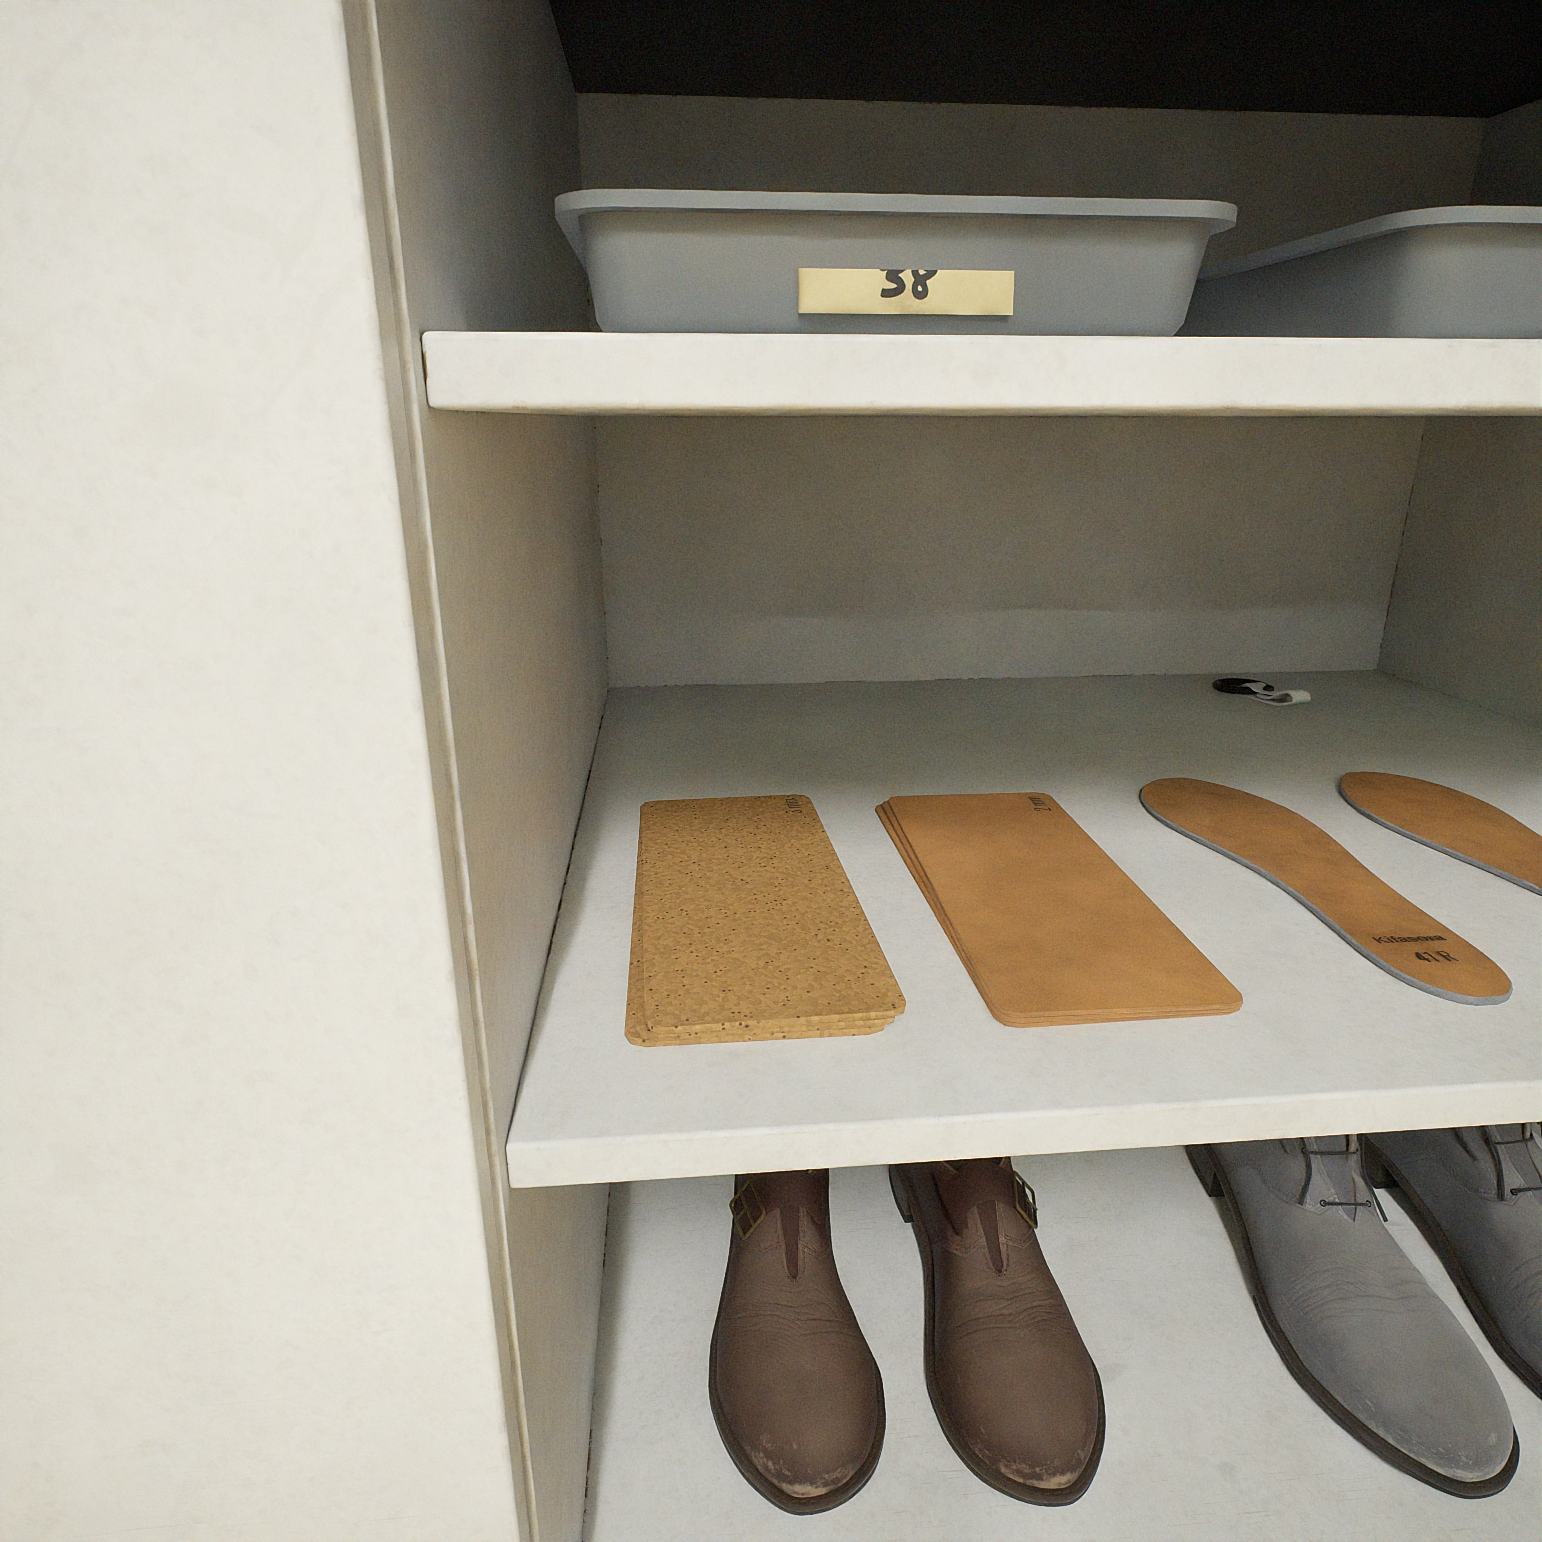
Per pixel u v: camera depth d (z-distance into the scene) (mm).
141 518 229
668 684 894
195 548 232
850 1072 364
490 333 251
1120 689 881
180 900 259
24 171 205
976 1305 575
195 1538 330
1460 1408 523
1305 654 941
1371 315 313
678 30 625
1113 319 290
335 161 210
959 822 574
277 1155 286
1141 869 529
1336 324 330
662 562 859
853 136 769
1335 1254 598
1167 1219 704
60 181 207
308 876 260
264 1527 331
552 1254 432
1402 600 915
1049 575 894
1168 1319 625
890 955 444
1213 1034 387
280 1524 331
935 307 282
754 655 893
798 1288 582
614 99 747
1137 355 266
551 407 258
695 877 498
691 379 258
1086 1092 353
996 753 712
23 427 220
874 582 881
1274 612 924
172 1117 279
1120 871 512
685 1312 630
